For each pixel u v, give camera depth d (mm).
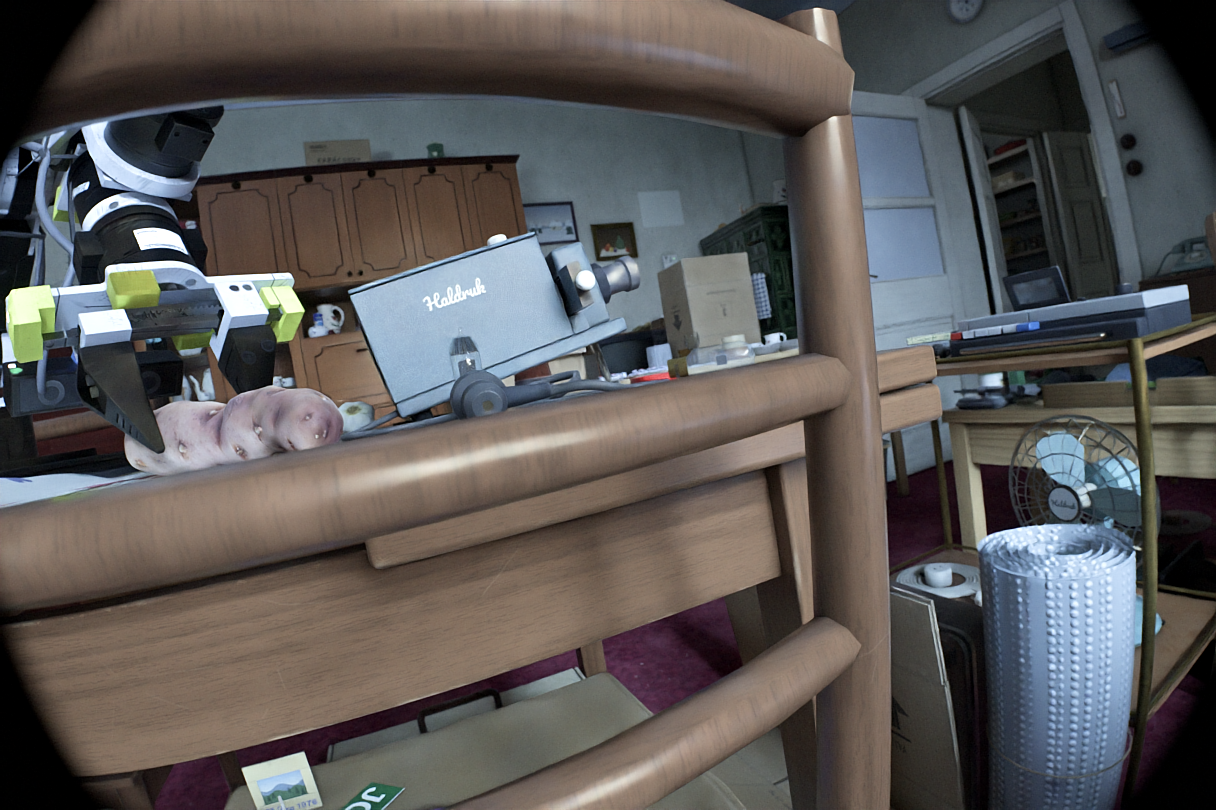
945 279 3054
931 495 2510
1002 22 2538
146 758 245
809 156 185
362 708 286
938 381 3016
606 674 579
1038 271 889
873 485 199
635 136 4306
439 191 3332
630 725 477
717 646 1537
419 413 540
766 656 193
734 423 159
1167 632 790
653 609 349
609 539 339
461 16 109
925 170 3041
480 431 126
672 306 2739
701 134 4523
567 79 129
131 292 267
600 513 337
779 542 381
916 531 2105
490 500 126
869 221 2872
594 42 124
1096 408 1040
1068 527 646
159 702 249
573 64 126
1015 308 959
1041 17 2339
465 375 312
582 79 131
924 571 1268
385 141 3637
